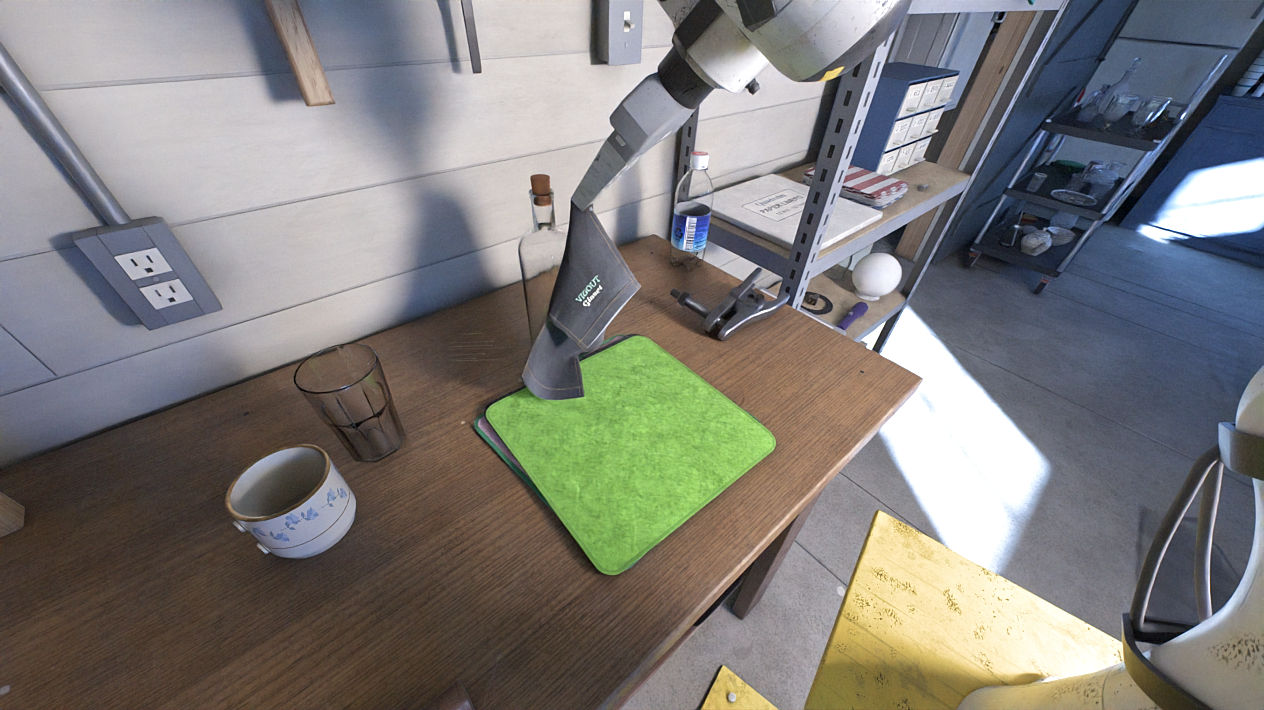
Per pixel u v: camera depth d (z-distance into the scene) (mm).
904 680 382
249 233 563
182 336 572
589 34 715
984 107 2322
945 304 2511
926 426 1811
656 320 777
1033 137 2613
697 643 1194
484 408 609
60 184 445
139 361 557
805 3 245
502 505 501
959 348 2210
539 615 417
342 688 370
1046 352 2212
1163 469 1691
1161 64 2935
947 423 1828
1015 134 2458
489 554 458
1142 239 3281
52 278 474
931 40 1304
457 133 662
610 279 593
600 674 384
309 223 599
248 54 483
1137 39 3007
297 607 415
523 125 721
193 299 529
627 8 692
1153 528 1502
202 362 601
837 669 386
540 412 596
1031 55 1122
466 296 816
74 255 475
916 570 454
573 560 457
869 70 634
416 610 416
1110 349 2250
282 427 571
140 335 545
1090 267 2915
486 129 687
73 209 459
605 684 379
